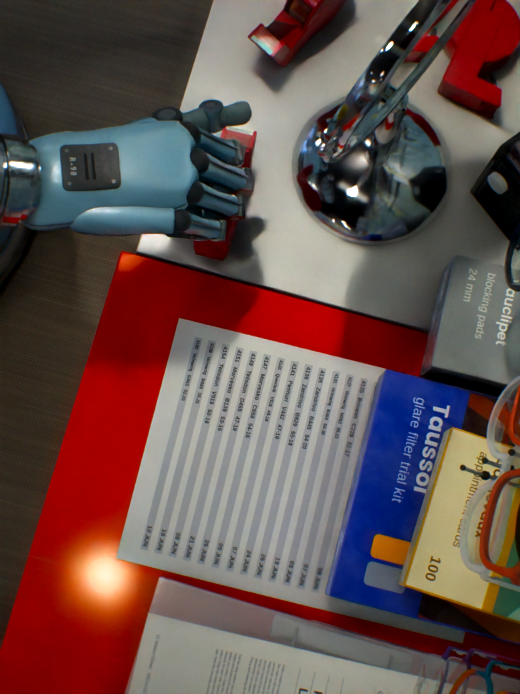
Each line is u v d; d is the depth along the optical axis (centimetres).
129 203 77.3
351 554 87.5
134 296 95.8
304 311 95.9
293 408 94.4
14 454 169.2
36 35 181.3
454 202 97.9
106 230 77.7
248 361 95.0
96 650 90.6
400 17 100.9
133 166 77.1
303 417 94.2
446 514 84.6
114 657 90.5
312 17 95.1
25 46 180.9
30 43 181.0
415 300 96.2
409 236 96.9
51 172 76.0
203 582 91.7
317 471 93.5
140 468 93.2
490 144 98.9
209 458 93.5
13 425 170.0
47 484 168.6
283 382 94.7
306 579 91.9
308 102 99.2
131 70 180.5
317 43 100.3
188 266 96.7
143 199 77.2
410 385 89.9
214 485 93.1
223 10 100.6
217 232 81.7
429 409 89.6
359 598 86.9
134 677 87.7
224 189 85.0
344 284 96.4
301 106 99.2
